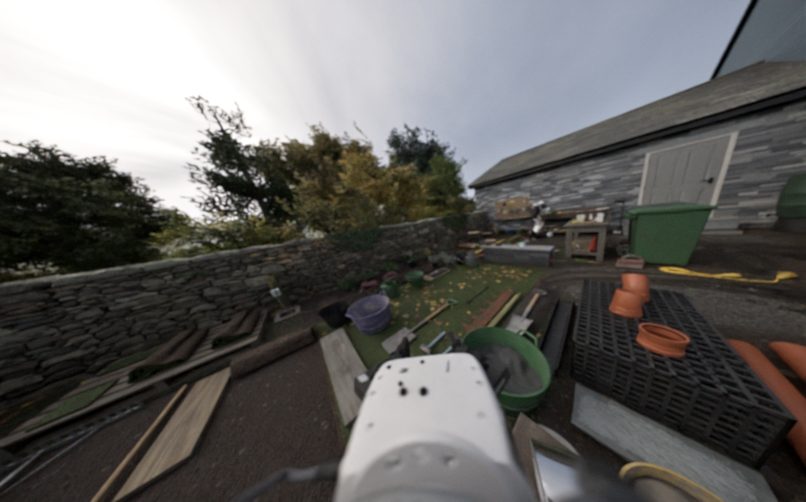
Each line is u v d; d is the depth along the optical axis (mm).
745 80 3293
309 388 1127
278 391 1140
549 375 748
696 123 2899
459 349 175
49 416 1058
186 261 1929
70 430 1051
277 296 2226
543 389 696
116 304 1674
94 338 1576
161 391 1263
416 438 68
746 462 579
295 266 2582
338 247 3015
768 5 3801
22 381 1377
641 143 3472
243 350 1596
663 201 3548
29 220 10854
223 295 2100
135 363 1501
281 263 2469
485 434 77
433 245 4599
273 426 930
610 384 802
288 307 2402
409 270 3469
